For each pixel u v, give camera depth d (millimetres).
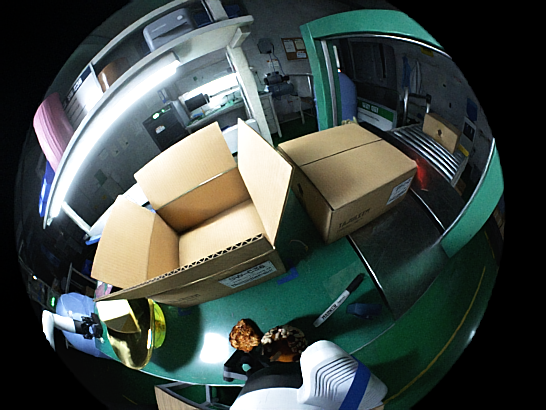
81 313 281
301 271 320
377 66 1394
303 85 2298
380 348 504
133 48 771
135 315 229
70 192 1648
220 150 377
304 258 336
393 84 1515
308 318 252
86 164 1760
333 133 378
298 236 375
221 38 209
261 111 496
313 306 265
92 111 146
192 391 556
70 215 413
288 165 147
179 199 412
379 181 235
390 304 201
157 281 105
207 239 448
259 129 549
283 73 2012
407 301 184
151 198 387
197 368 217
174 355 243
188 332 285
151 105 1798
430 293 523
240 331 254
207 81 1702
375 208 284
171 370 210
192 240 463
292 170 145
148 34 98
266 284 324
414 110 1497
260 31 1319
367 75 1833
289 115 2607
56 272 2569
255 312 290
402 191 276
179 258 434
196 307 327
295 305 278
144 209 373
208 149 369
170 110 1796
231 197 473
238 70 362
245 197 491
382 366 397
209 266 128
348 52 1658
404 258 242
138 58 1002
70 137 177
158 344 260
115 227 259
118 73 144
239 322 271
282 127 2659
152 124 1672
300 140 393
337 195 248
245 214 465
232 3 706
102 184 2034
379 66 1335
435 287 518
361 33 127
